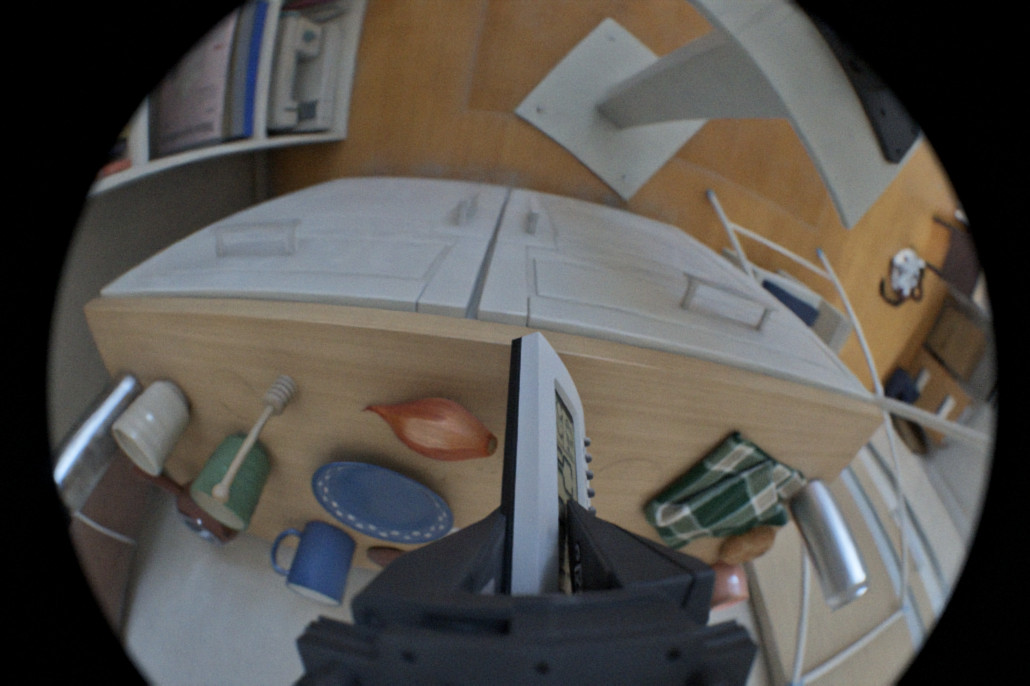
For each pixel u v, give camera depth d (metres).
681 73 0.277
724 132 0.698
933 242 0.703
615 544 0.078
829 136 0.133
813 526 0.282
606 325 0.235
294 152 0.726
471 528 0.095
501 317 0.226
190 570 0.352
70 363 0.233
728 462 0.274
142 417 0.173
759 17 0.088
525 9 0.507
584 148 0.773
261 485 0.251
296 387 0.225
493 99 0.692
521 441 0.127
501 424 0.249
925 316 0.967
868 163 0.135
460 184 0.733
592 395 0.231
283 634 0.349
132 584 0.263
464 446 0.204
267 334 0.197
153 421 0.183
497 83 0.661
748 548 0.370
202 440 0.278
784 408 0.241
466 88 0.668
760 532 0.371
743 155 0.734
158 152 0.303
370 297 0.215
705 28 0.483
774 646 0.392
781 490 0.308
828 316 0.915
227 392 0.231
